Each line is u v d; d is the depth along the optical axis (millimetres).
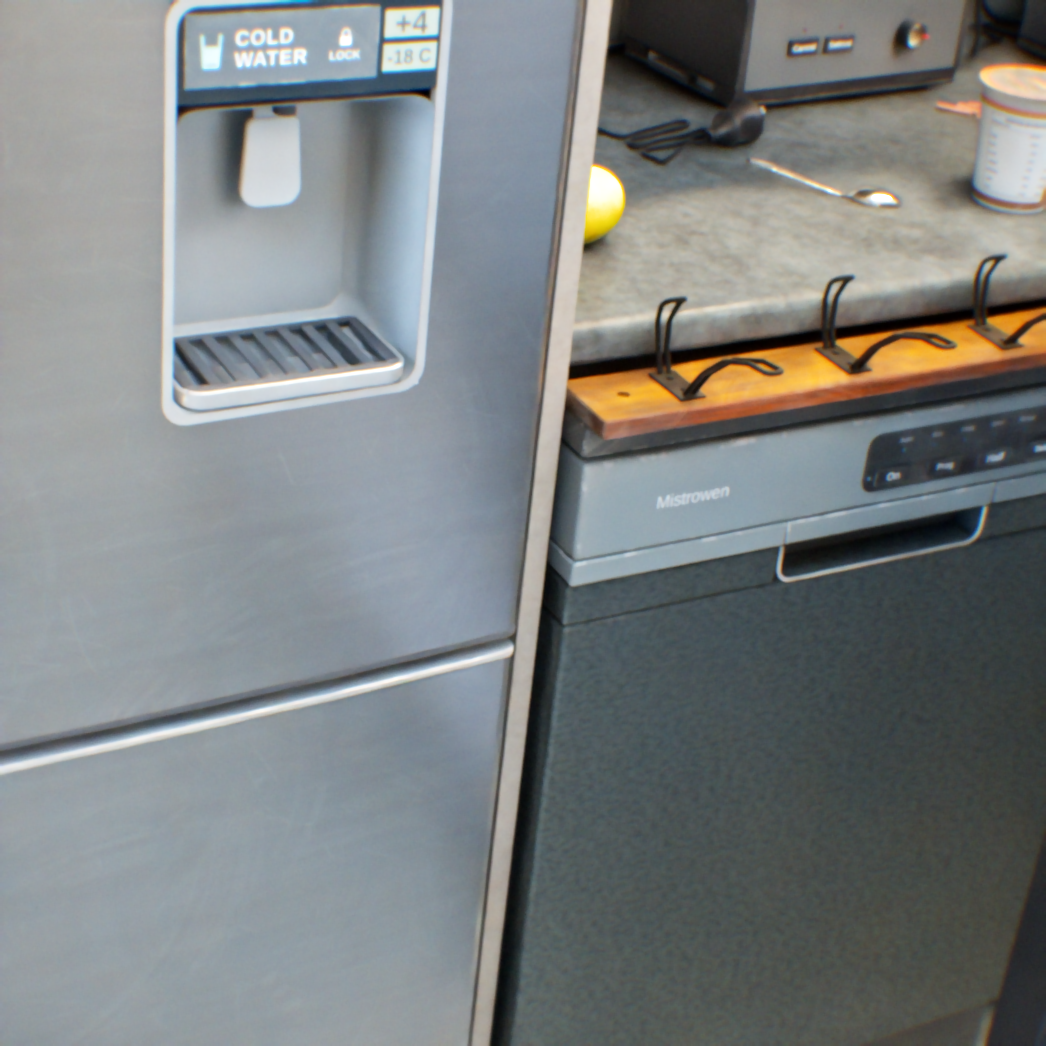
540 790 1590
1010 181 1716
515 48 1221
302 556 1324
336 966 1526
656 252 1580
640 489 1475
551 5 1220
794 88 1918
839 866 1813
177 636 1305
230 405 1237
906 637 1704
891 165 1815
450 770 1489
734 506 1528
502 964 1707
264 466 1275
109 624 1275
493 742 1498
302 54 1151
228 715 1360
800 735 1700
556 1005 1720
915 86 2005
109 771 1331
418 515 1357
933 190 1767
